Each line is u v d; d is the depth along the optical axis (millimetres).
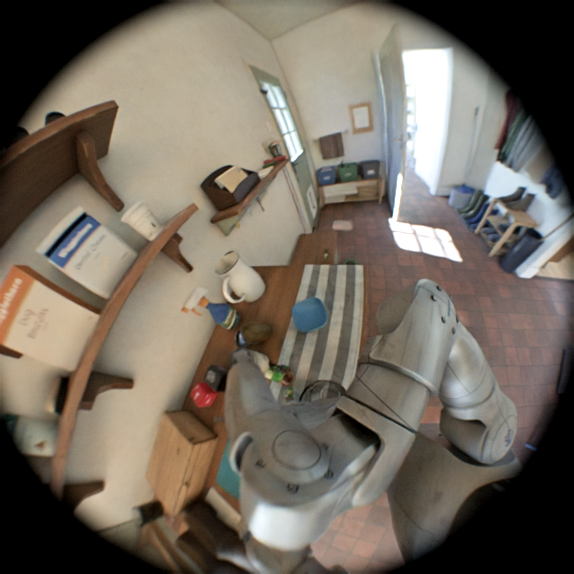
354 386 84
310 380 342
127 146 224
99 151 154
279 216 1070
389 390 64
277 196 1023
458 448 58
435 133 982
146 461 252
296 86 1025
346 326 384
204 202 512
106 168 200
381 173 1683
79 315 153
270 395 109
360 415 63
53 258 107
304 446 52
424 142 1322
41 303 92
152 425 319
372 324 1099
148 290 366
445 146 900
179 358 457
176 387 432
